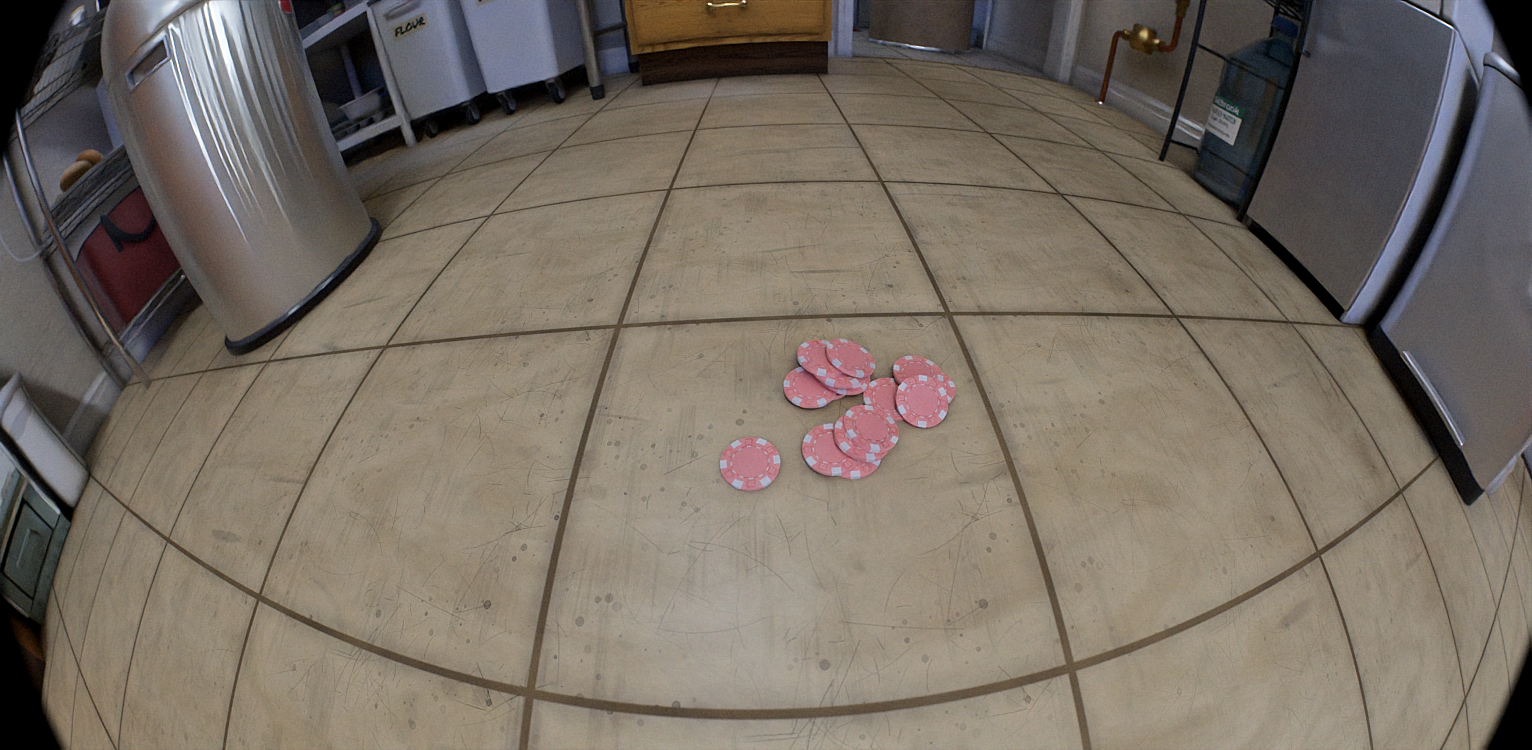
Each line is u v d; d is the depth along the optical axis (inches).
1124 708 6.62
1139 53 42.29
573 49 45.70
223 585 7.58
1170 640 7.40
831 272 17.70
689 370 14.24
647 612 9.14
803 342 14.95
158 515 8.48
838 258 18.41
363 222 23.16
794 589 9.49
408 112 42.31
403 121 43.74
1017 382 13.42
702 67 47.68
